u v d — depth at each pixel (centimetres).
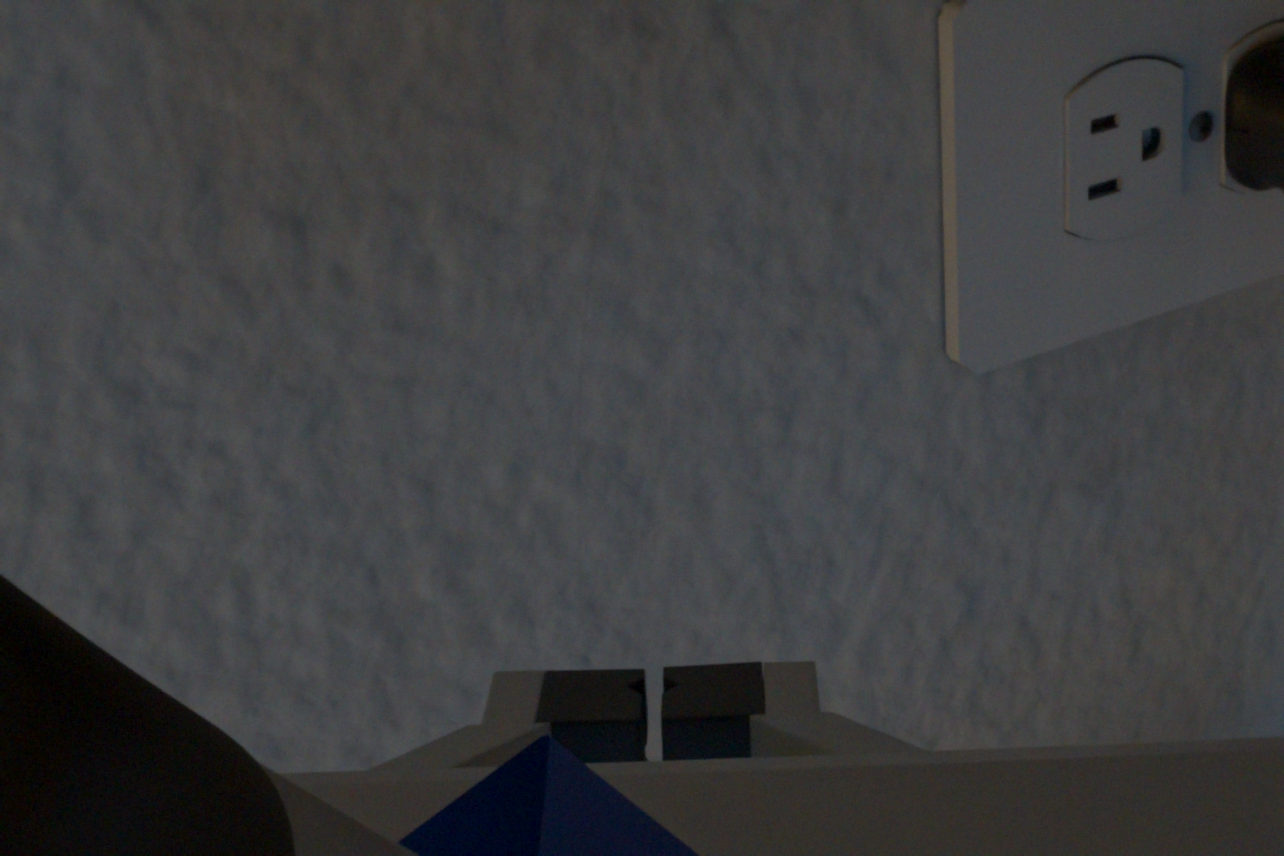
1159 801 19.0
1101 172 47.9
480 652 45.3
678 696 24.2
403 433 42.7
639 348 44.6
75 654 9.3
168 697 9.5
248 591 42.2
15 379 38.5
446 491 43.6
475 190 41.6
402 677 44.6
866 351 47.3
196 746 9.3
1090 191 48.4
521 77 41.2
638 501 45.9
